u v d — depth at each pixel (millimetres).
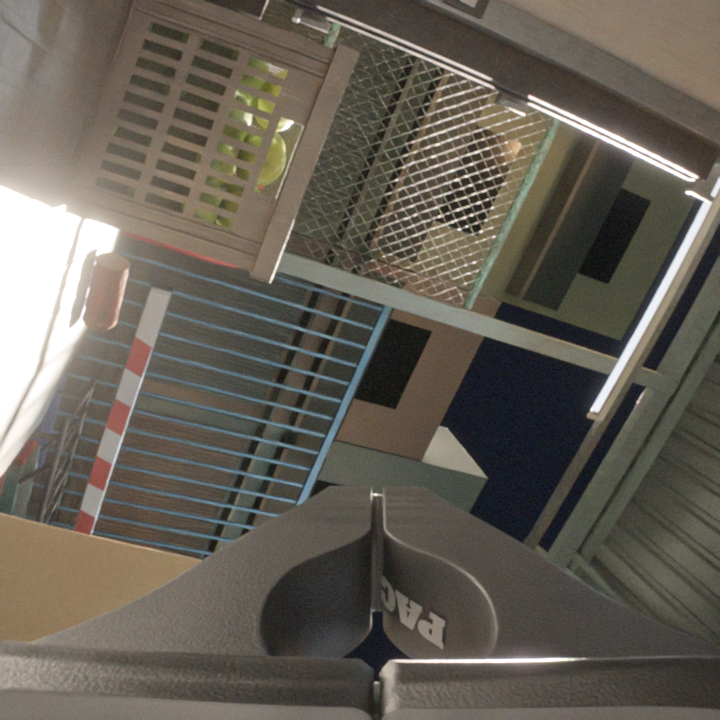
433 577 89
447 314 3063
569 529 3753
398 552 94
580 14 1449
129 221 817
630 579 3997
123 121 770
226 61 765
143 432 3151
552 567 84
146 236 841
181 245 839
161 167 814
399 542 93
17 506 1870
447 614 88
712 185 1783
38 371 1055
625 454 3590
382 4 1376
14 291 742
